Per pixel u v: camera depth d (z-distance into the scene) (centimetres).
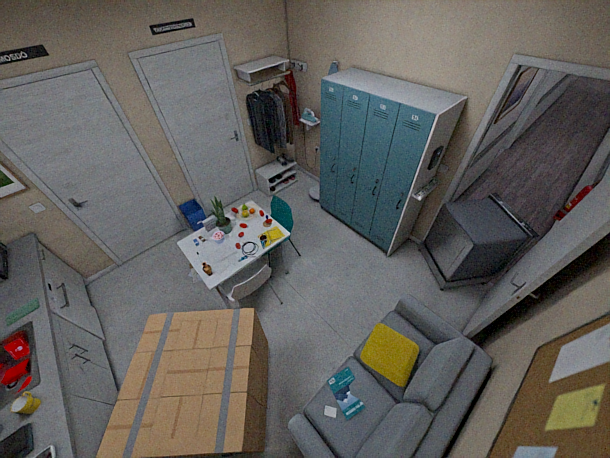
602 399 73.4
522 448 88.5
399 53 224.7
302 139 398.7
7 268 212.3
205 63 267.2
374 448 143.7
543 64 161.2
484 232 228.7
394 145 223.3
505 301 181.7
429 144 201.1
